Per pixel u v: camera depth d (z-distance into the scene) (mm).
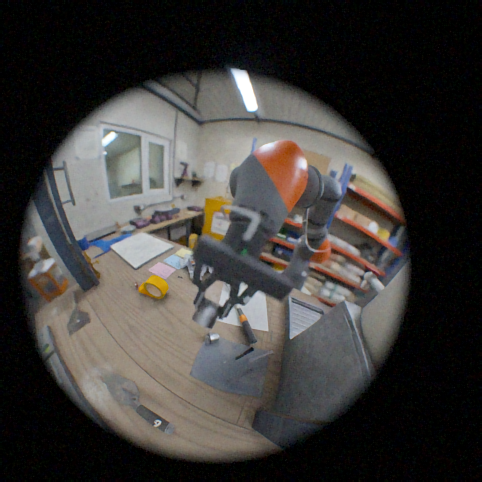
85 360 187
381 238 720
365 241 1108
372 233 779
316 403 97
